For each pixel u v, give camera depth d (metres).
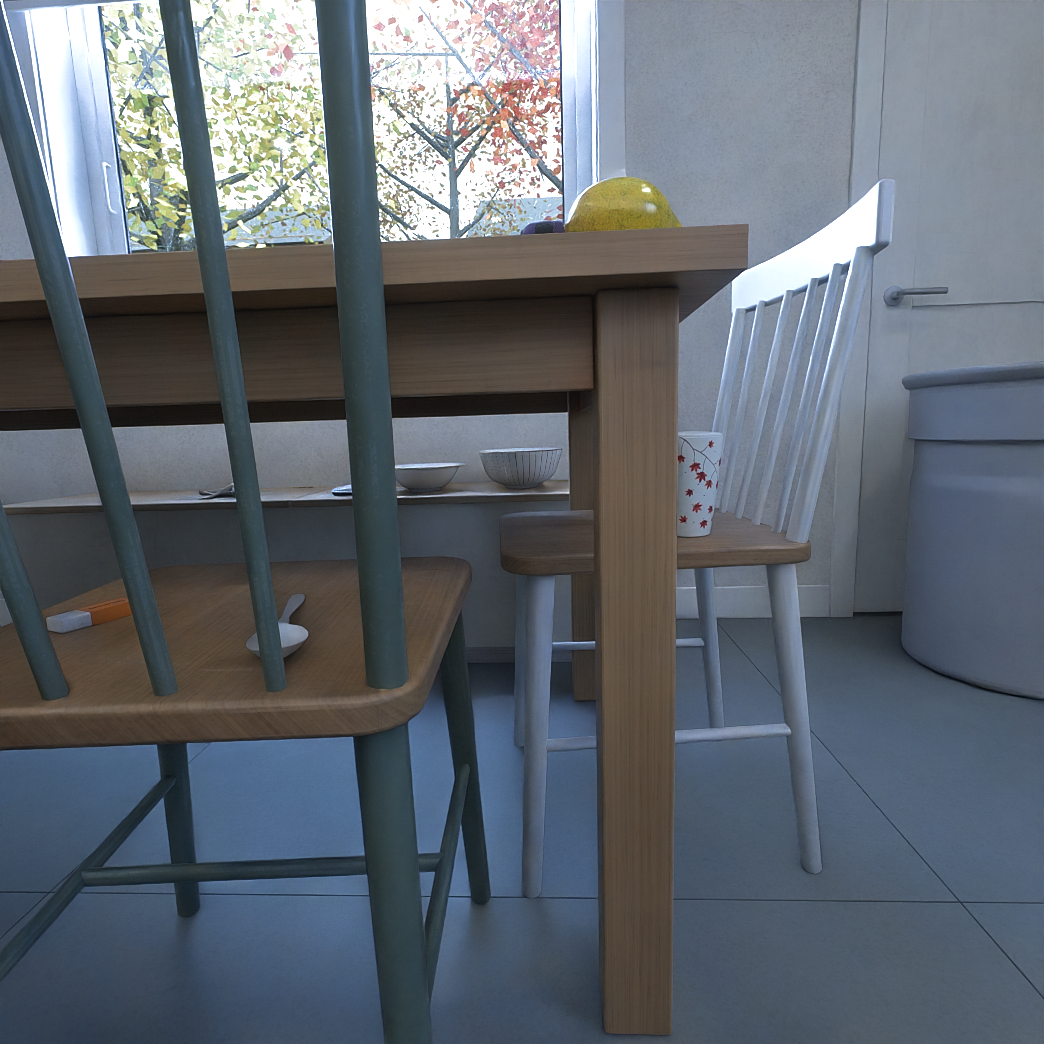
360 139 0.269
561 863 0.843
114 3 1.659
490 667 1.549
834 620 1.829
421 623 0.477
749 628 1.782
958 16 1.608
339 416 1.293
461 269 0.457
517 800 0.990
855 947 0.694
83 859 0.882
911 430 1.465
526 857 0.777
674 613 0.532
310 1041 0.606
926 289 1.655
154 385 0.547
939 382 1.330
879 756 1.085
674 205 1.709
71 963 0.706
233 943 0.727
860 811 0.935
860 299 0.697
